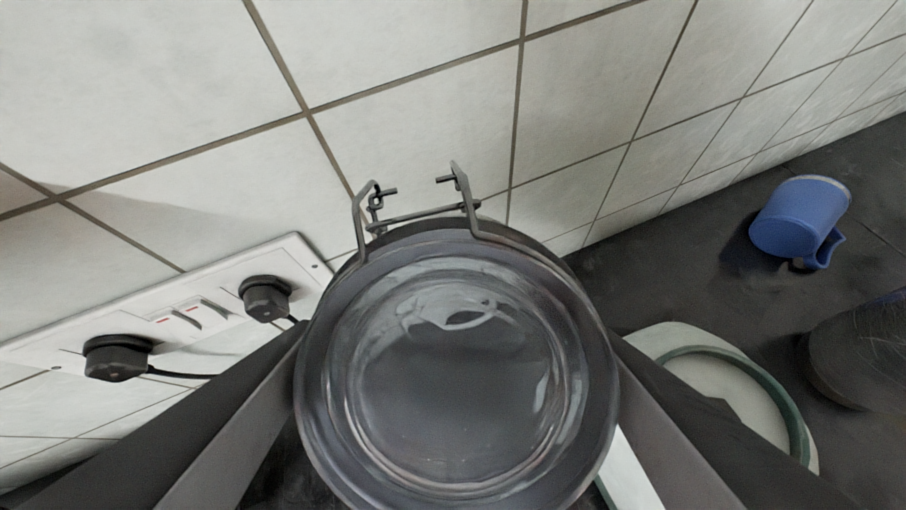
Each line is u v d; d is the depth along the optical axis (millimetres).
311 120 214
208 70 173
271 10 163
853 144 621
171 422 61
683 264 538
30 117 161
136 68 161
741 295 504
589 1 222
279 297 308
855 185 578
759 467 55
